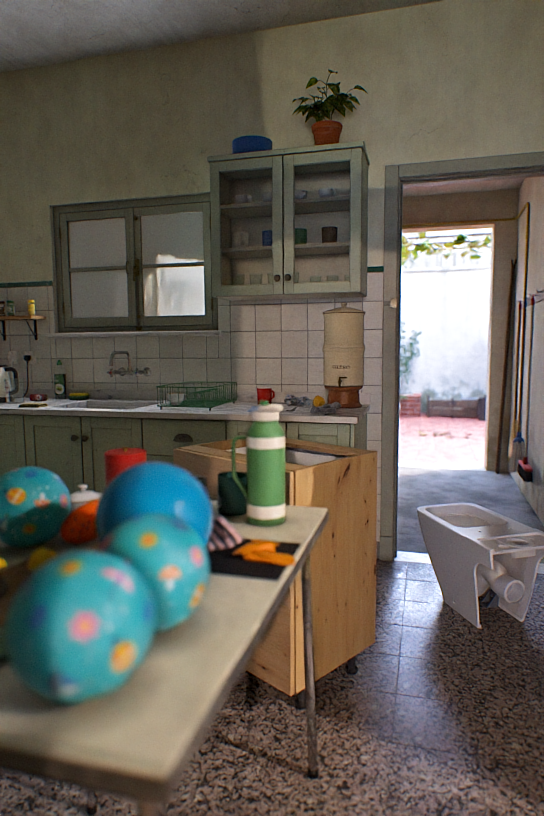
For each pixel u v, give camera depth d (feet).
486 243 19.770
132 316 11.371
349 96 9.787
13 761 2.052
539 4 8.896
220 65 10.317
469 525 9.177
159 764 1.951
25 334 11.983
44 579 2.198
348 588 6.430
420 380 33.289
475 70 9.231
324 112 9.411
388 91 9.613
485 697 6.340
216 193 9.553
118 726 2.149
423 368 33.172
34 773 2.032
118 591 2.213
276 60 10.046
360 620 6.648
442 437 24.309
